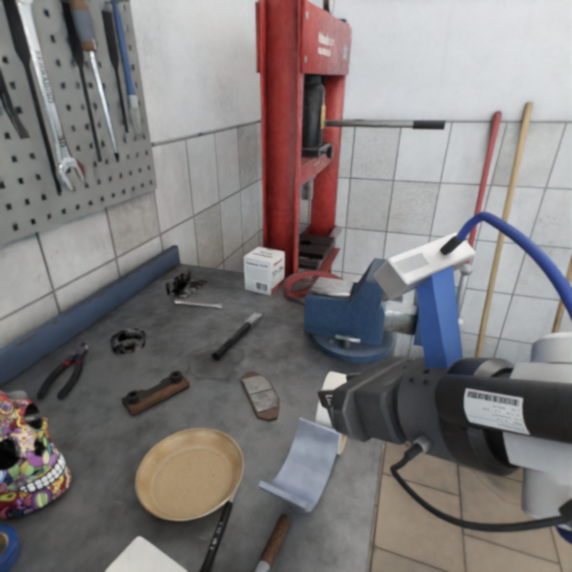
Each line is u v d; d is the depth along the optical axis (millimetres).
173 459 614
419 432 344
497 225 279
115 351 859
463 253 343
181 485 576
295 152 1161
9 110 666
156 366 819
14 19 714
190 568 485
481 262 1930
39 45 729
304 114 1381
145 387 763
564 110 1601
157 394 727
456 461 334
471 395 278
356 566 487
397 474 309
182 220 1334
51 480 549
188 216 1366
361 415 404
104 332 931
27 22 705
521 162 1713
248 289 1117
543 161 1688
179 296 1080
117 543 511
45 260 862
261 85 1116
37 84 769
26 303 834
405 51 1681
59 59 806
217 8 1367
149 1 1056
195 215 1411
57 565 490
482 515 1495
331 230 1873
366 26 1688
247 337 911
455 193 1839
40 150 792
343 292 836
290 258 1351
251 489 574
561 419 232
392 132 1816
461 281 770
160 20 1105
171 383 754
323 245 1602
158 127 1154
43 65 740
